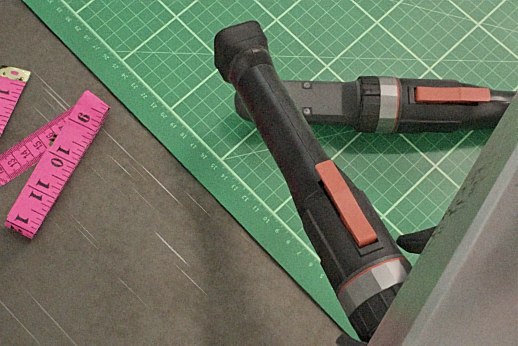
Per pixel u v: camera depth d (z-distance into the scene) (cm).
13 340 42.3
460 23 49.0
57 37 48.6
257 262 43.9
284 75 47.6
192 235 44.4
